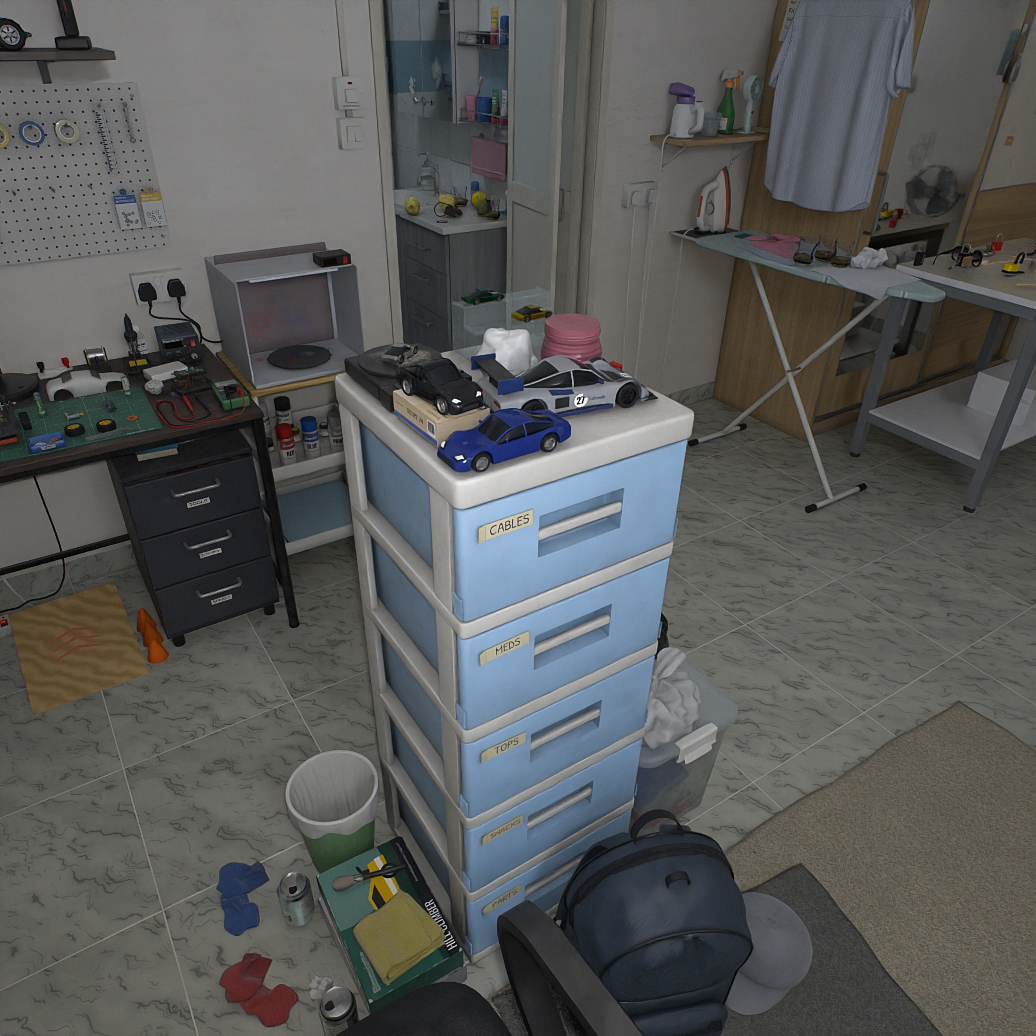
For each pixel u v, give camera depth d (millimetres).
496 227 3556
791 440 3605
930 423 3239
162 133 2175
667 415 1132
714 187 3188
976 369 3752
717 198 3220
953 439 3118
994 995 1553
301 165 2412
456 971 1519
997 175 3481
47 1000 1524
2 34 1755
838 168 2861
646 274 3384
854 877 1764
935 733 2120
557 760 1385
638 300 3429
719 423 3745
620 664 1351
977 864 1796
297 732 2100
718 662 2354
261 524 2295
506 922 962
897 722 2163
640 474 1142
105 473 2523
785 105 2965
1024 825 1884
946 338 3901
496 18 3258
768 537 2926
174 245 2322
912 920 1681
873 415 3331
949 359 4016
